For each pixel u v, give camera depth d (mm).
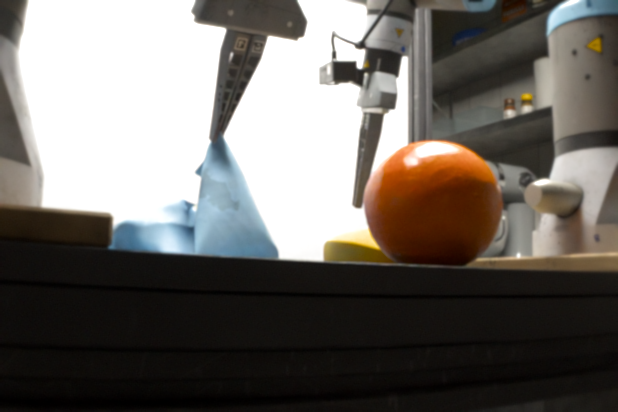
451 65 2401
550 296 276
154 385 209
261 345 210
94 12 1058
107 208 1042
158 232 591
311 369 229
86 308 186
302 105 1231
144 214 600
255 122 1182
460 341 249
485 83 2530
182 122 1117
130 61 1082
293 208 1201
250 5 574
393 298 236
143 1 1102
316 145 1236
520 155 2315
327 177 1241
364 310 230
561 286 278
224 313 206
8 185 230
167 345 196
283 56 1222
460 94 2680
